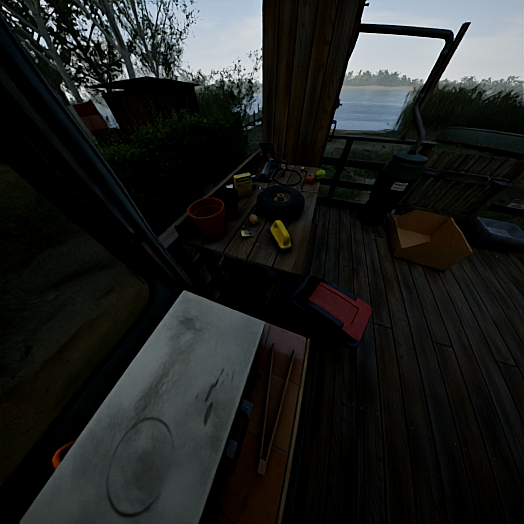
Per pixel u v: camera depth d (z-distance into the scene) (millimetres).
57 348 1525
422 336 1118
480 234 1612
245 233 666
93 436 305
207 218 550
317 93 921
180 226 624
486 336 1086
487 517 588
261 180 1022
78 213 349
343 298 837
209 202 654
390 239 1791
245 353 404
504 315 1175
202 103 9062
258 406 421
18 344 1605
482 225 1613
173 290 738
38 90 221
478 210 1674
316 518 639
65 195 321
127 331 561
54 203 308
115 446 295
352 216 2130
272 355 484
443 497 647
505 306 1223
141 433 309
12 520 340
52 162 289
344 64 798
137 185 2316
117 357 552
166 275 671
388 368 1004
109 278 2134
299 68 869
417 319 1201
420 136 1340
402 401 891
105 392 534
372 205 1843
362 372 999
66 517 233
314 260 1642
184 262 731
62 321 1733
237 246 641
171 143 2659
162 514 240
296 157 1238
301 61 845
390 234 1828
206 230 613
